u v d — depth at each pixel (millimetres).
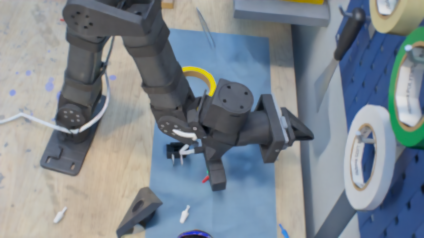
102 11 831
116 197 1119
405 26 618
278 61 1349
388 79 772
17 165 1132
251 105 966
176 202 1125
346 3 1071
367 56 861
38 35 1316
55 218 1072
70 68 983
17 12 1348
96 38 899
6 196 1093
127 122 1214
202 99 1008
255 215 1128
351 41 848
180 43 1345
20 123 1185
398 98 594
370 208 715
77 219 1085
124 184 1136
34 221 1073
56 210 1090
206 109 1014
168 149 1167
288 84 1315
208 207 1127
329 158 1101
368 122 735
